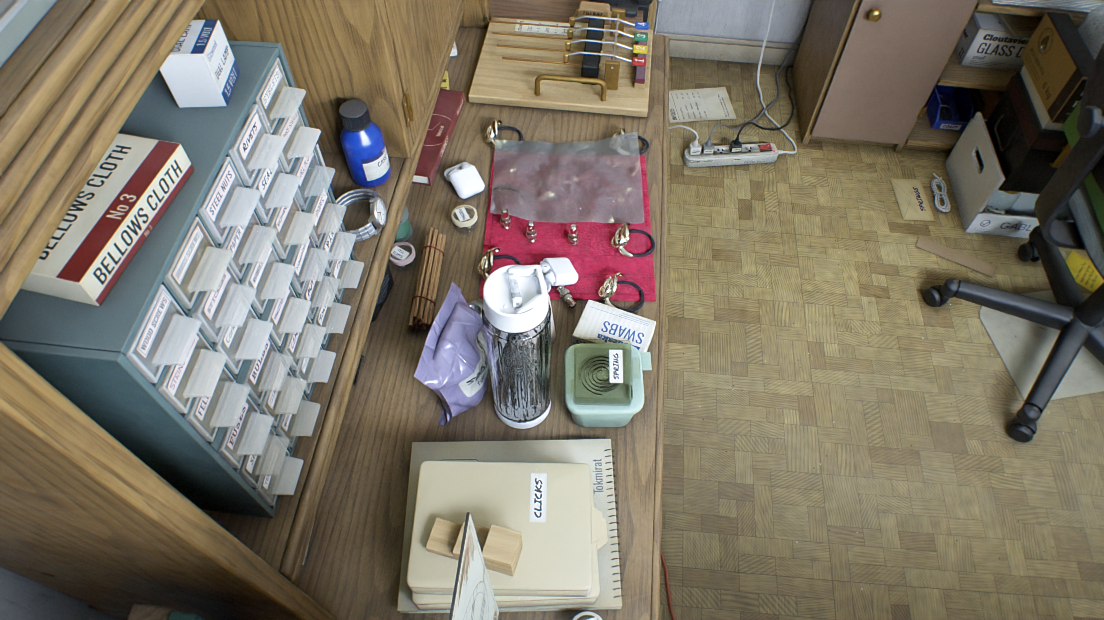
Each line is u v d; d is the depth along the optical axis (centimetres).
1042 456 158.1
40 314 41.0
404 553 77.4
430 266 97.7
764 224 196.0
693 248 190.9
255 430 61.3
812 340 175.0
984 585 142.1
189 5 38.6
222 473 53.5
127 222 42.3
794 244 192.1
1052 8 170.3
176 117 50.7
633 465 84.9
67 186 30.8
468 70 125.8
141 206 43.3
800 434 160.9
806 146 213.7
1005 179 181.2
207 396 49.4
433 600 71.1
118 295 41.8
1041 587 141.7
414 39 83.9
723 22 225.2
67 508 40.1
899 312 180.0
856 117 201.8
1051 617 138.4
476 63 126.9
